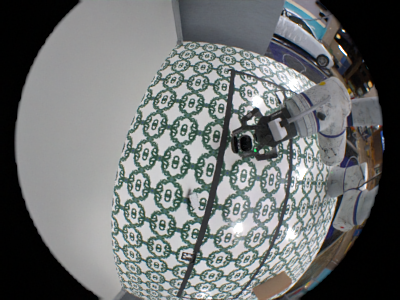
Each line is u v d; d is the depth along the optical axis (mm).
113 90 283
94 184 256
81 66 128
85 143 217
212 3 349
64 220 91
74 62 99
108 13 85
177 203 354
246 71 512
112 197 349
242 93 468
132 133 424
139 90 428
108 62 212
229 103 453
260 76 505
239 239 309
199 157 396
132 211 341
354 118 91
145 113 447
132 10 150
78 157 192
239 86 480
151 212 343
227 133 418
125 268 236
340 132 113
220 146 405
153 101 462
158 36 381
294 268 188
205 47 579
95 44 130
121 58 255
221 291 202
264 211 336
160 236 316
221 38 648
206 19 497
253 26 458
